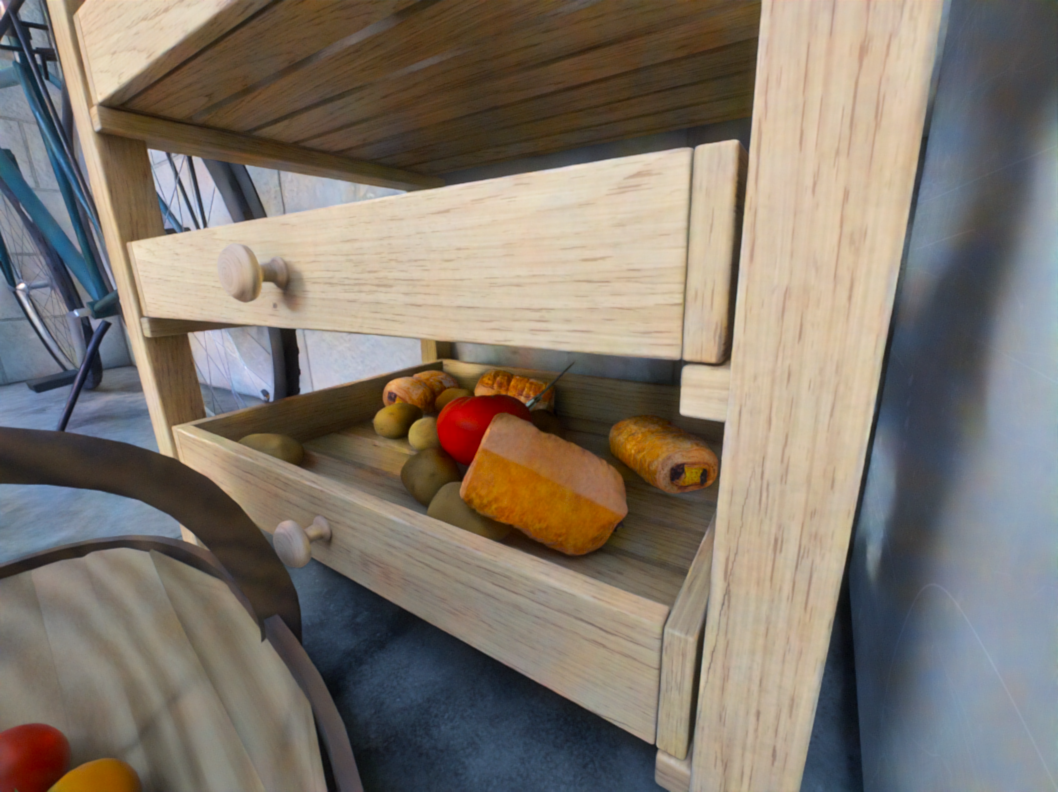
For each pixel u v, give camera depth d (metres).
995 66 0.195
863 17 0.107
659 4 0.260
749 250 0.133
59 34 0.376
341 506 0.306
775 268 0.130
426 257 0.209
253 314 0.310
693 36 0.298
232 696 0.282
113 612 0.352
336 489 0.314
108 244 0.425
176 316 0.384
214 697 0.290
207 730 0.276
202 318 0.357
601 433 0.577
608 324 0.168
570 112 0.444
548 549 0.340
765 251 0.131
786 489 0.143
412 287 0.219
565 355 0.688
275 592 0.288
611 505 0.320
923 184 0.323
